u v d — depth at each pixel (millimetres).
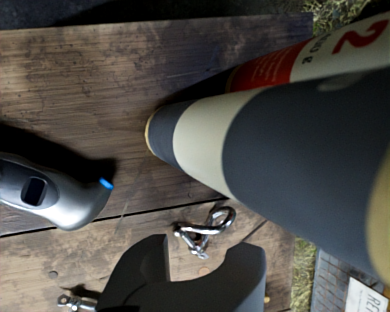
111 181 266
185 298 143
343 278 1441
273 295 353
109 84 240
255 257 180
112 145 256
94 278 295
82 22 952
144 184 274
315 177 65
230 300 139
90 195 238
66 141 247
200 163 135
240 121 101
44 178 227
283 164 76
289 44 261
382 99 55
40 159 248
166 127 191
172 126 178
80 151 252
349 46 138
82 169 258
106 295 151
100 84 239
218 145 113
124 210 278
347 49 139
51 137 244
